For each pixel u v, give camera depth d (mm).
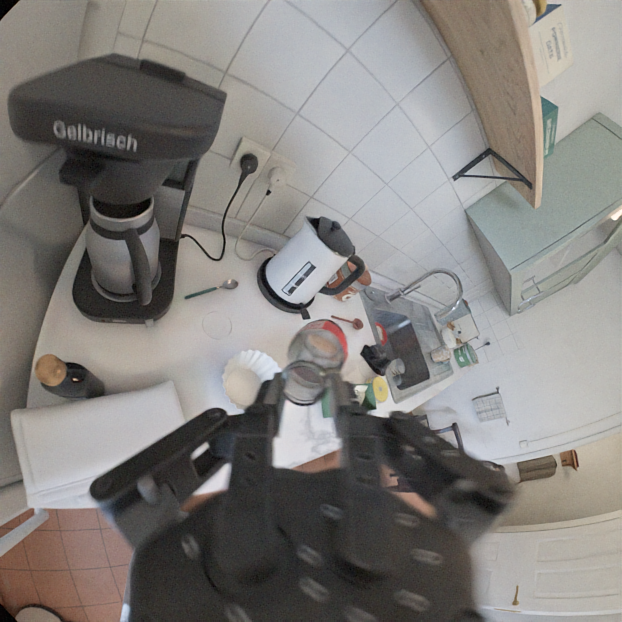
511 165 348
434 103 296
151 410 225
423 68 229
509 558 703
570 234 357
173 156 123
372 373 647
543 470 1883
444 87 261
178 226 338
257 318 472
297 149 373
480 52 140
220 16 118
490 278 1321
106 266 199
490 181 507
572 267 626
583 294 976
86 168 85
